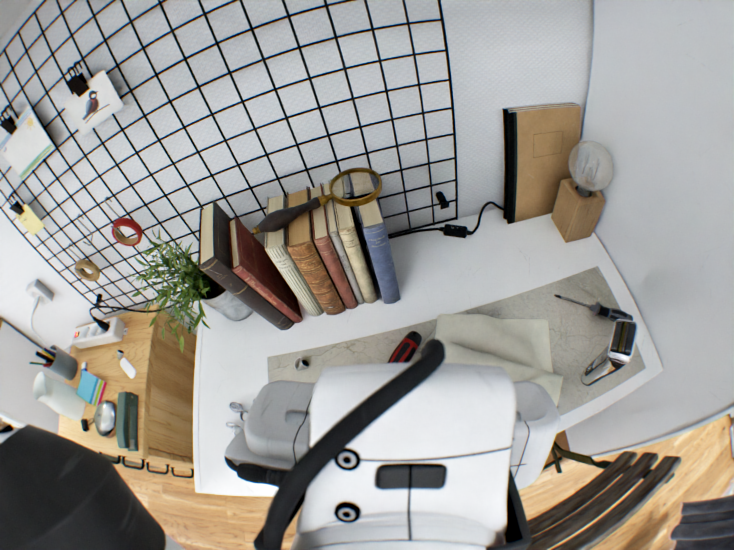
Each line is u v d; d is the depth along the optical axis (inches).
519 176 21.77
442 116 19.30
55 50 9.47
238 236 19.72
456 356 19.00
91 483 2.11
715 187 7.71
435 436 3.26
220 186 21.24
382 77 16.03
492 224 25.18
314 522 3.30
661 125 10.83
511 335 19.16
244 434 6.99
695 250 10.43
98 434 21.64
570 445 29.81
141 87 14.20
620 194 17.42
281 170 21.15
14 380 27.04
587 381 14.94
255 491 16.93
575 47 14.54
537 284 21.10
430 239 25.76
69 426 22.54
